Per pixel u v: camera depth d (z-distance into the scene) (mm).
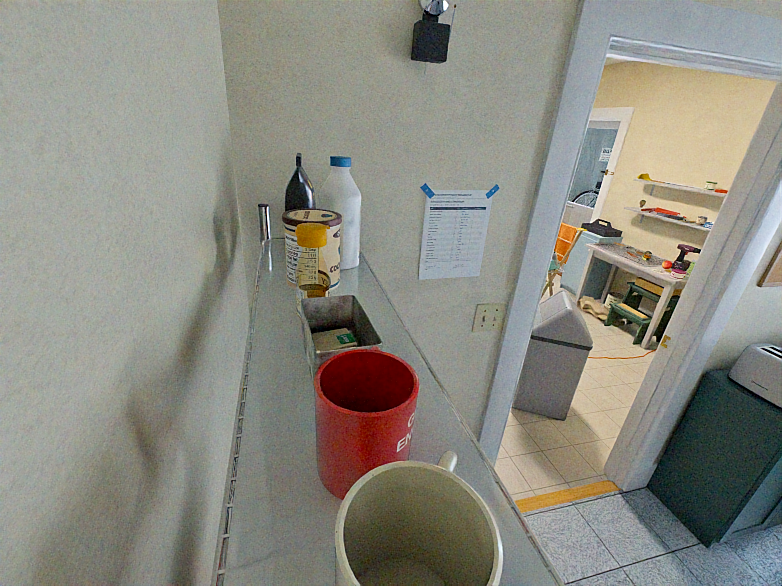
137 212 292
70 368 193
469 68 936
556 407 2513
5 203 154
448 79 935
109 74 255
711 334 1651
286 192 787
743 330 1736
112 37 263
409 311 1205
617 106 4226
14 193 159
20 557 153
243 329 921
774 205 1404
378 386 333
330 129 914
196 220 486
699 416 1815
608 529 1865
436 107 956
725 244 1523
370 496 212
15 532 151
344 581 161
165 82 382
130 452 259
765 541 1863
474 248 1165
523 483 2077
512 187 1110
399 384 318
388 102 922
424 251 1123
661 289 3458
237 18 777
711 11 1015
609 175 4350
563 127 1049
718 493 1750
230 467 316
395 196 1029
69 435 190
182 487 371
